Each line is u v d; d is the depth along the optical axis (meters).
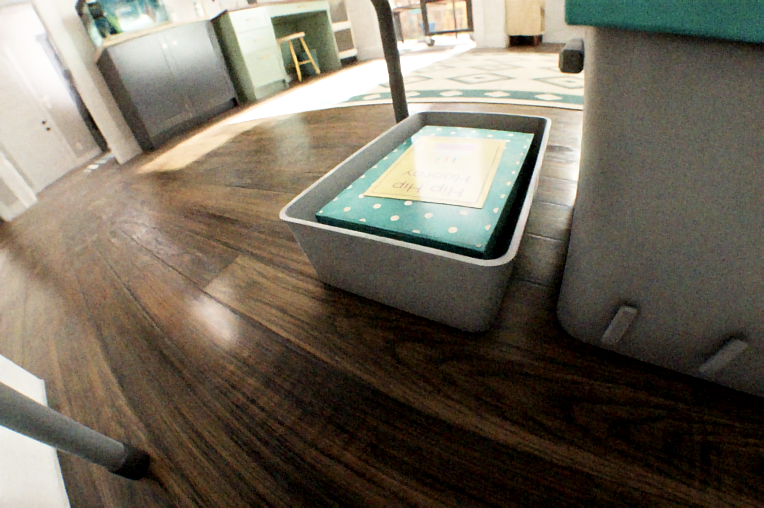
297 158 0.699
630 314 0.163
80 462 0.202
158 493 0.182
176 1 1.616
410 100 0.947
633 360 0.201
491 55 1.832
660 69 0.080
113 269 0.495
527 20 2.186
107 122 1.533
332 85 1.657
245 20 1.741
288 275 0.368
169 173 0.963
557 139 0.544
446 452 0.189
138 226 0.634
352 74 1.957
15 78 2.939
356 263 0.268
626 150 0.112
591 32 0.097
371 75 1.698
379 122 0.803
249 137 1.031
